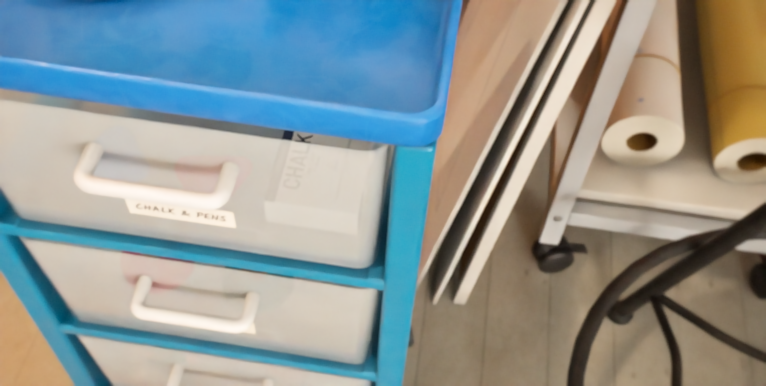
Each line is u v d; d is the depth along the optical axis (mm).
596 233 1213
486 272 1172
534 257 1187
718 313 1140
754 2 1132
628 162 1072
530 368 1088
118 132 614
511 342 1109
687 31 1222
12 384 1072
